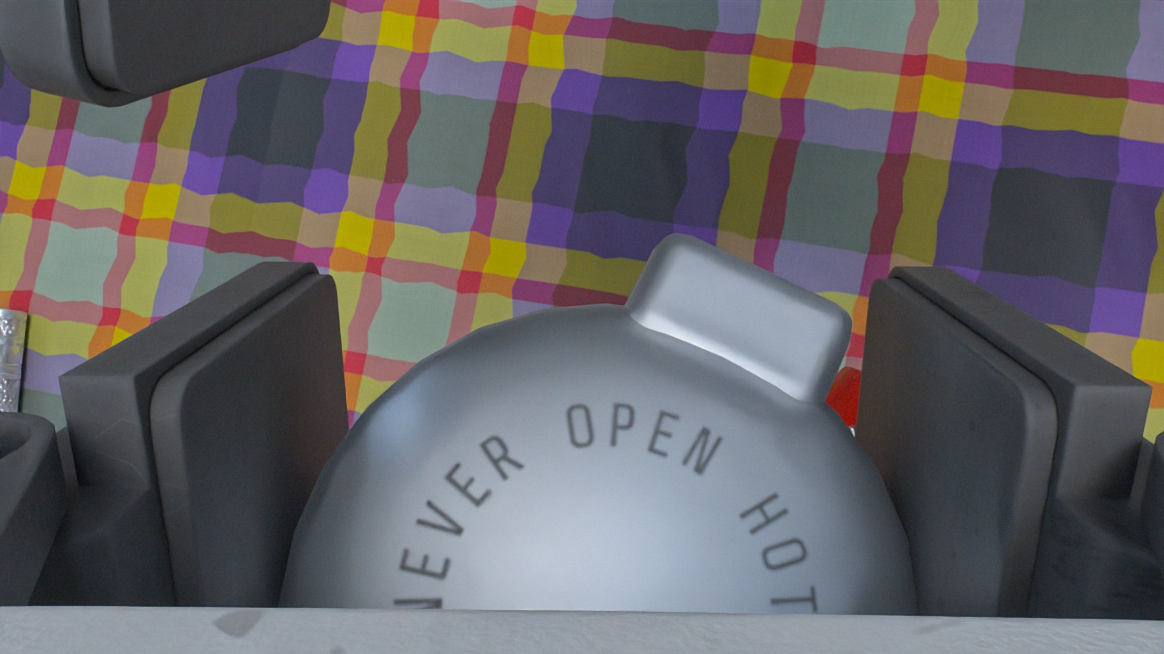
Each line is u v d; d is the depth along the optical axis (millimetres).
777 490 80
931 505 77
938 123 380
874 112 384
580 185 396
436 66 411
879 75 385
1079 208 369
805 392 84
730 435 81
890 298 89
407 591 76
